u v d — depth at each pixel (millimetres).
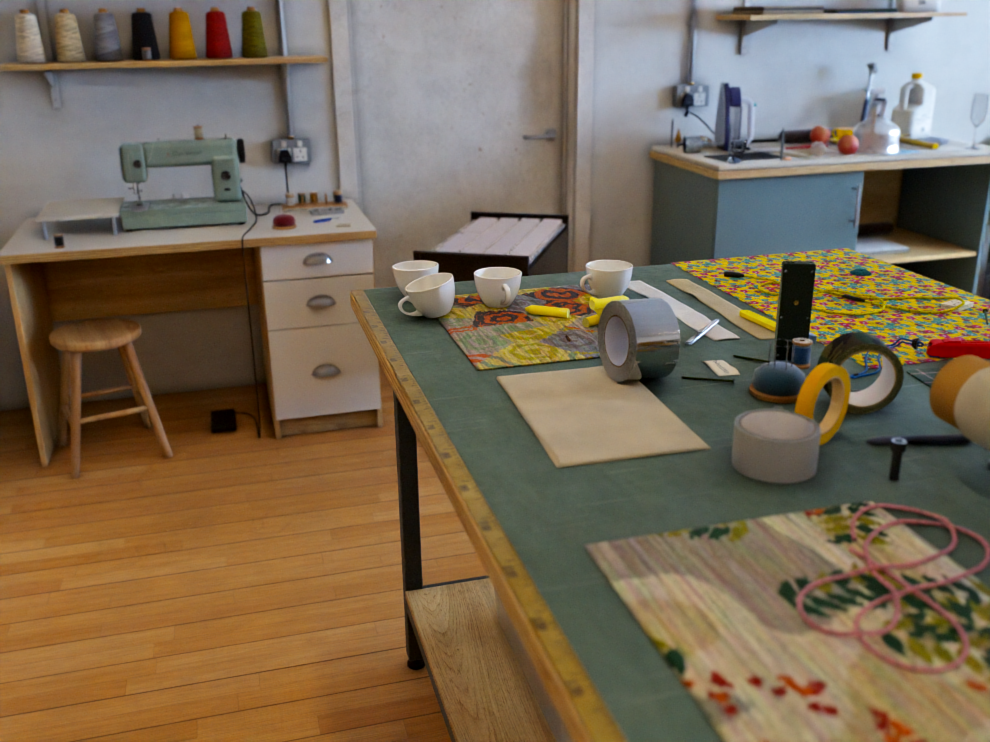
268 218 3611
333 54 3771
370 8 3858
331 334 3500
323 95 3826
